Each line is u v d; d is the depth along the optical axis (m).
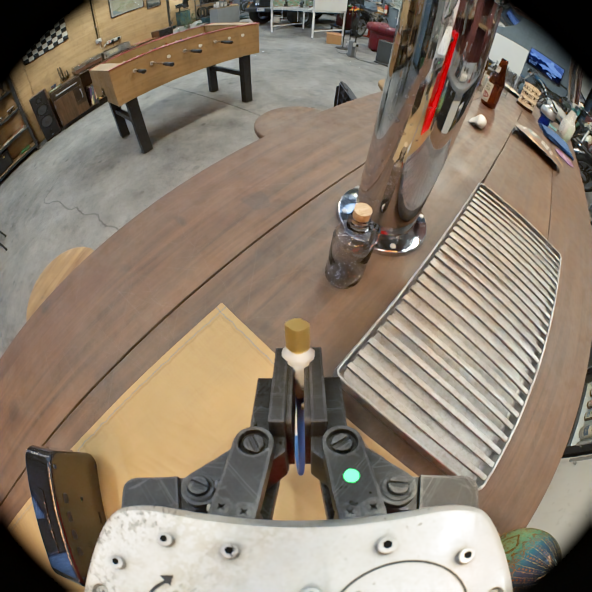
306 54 3.383
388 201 0.273
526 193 0.420
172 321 0.276
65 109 2.214
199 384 0.249
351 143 0.424
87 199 1.737
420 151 0.209
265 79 2.708
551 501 0.697
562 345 0.276
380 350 0.244
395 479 0.066
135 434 0.222
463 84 0.141
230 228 0.330
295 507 0.203
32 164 2.145
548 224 0.386
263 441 0.077
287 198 0.355
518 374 0.256
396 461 0.223
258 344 0.269
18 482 0.163
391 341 0.249
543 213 0.399
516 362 0.262
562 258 0.350
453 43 0.111
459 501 0.058
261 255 0.314
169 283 0.295
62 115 2.243
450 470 0.197
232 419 0.237
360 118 0.471
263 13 5.120
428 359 0.264
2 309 1.286
